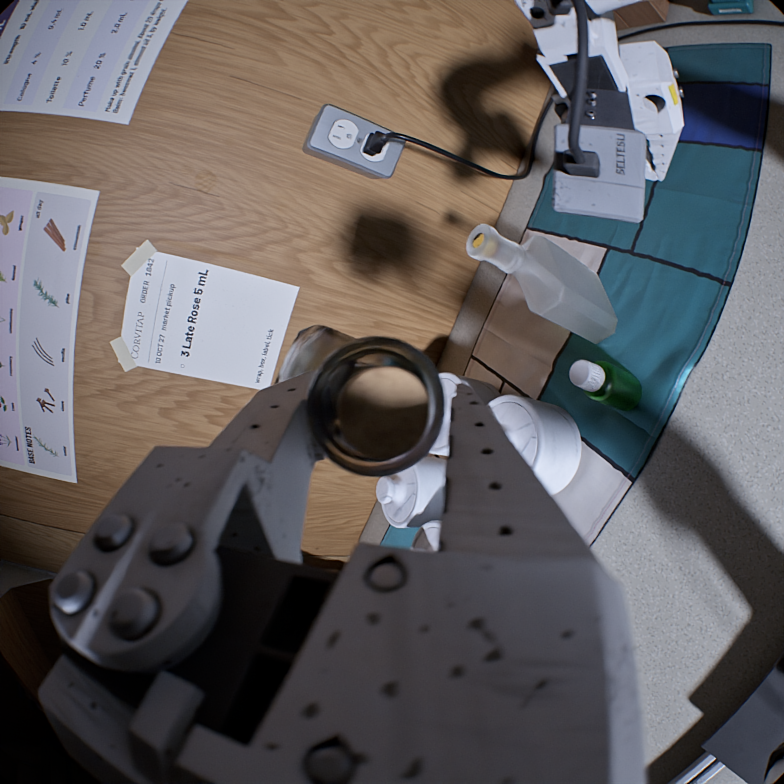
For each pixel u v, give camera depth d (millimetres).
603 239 347
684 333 262
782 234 178
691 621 203
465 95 408
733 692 147
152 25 235
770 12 110
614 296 331
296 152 381
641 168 103
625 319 317
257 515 56
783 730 85
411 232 479
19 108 209
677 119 123
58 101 233
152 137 309
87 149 281
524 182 467
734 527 197
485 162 465
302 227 427
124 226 343
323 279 467
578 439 328
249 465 55
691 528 229
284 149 375
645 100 123
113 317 383
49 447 406
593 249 358
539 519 50
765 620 151
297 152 382
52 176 275
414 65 369
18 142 231
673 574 231
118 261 358
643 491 275
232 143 350
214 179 362
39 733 723
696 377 249
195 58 281
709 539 213
